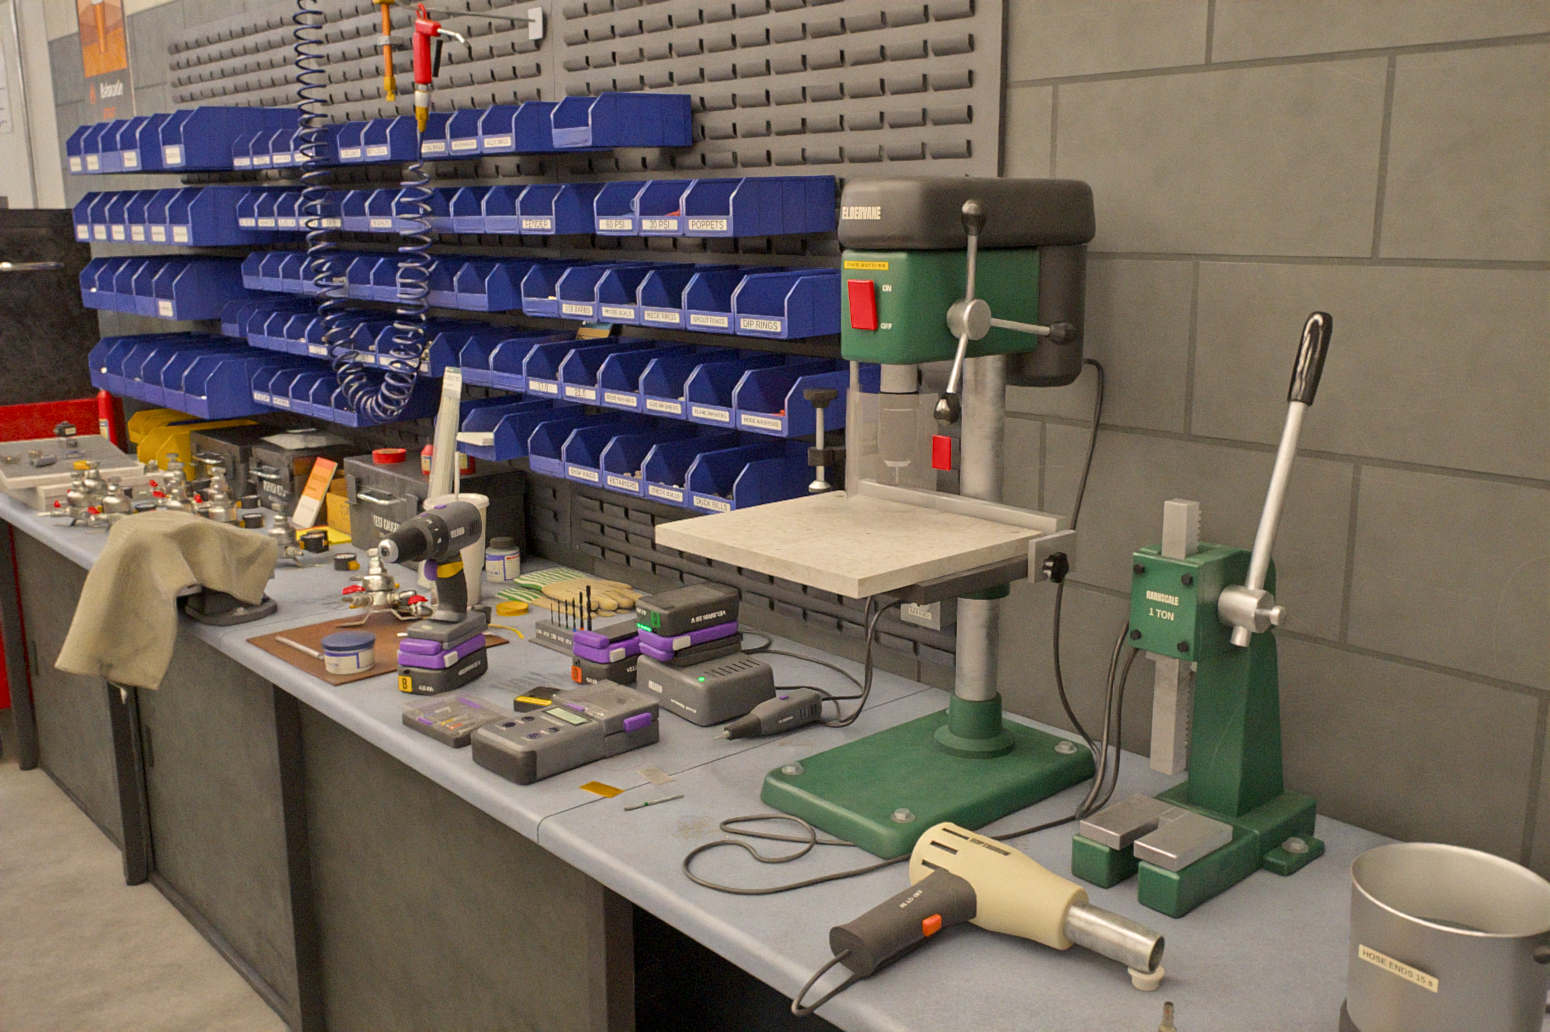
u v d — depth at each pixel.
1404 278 1.382
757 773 1.653
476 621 1.984
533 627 2.240
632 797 1.587
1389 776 1.469
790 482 1.956
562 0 2.357
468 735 1.738
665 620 1.816
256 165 2.930
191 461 3.400
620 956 1.614
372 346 2.674
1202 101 1.517
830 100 1.919
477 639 1.989
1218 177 1.516
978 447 1.558
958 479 1.835
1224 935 1.279
